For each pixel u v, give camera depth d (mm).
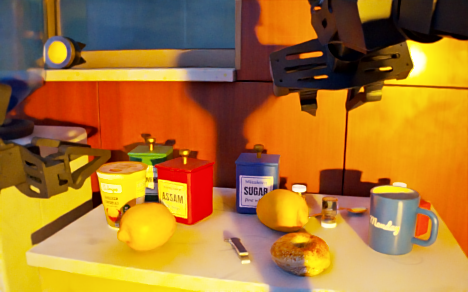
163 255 641
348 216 809
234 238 677
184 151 769
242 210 816
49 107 1078
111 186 706
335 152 948
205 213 790
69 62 1082
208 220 787
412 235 636
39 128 948
